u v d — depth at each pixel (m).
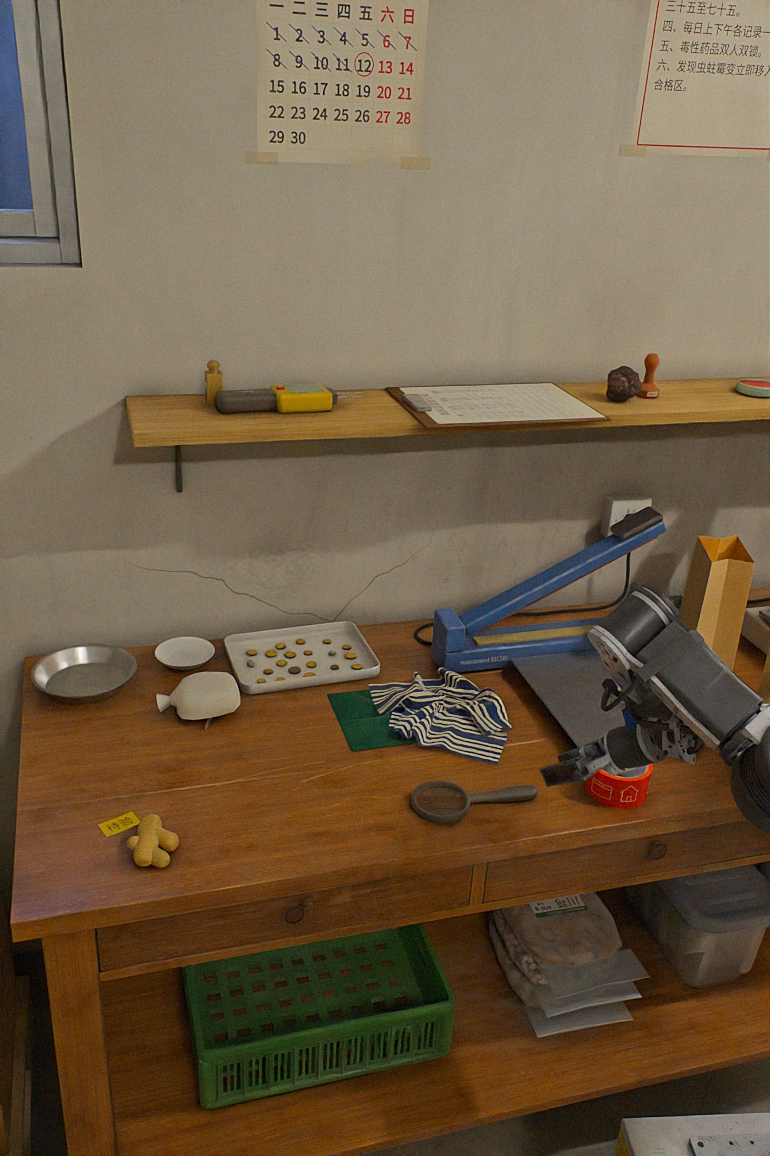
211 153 1.536
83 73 1.446
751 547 2.164
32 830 1.382
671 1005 1.947
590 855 1.515
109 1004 1.885
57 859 1.334
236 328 1.659
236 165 1.553
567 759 1.378
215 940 1.380
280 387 1.613
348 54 1.529
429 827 1.426
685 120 1.719
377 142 1.595
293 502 1.821
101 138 1.487
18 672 1.815
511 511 1.958
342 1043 1.724
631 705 1.193
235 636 1.851
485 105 1.618
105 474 1.703
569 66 1.629
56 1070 2.007
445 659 1.777
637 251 1.798
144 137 1.502
